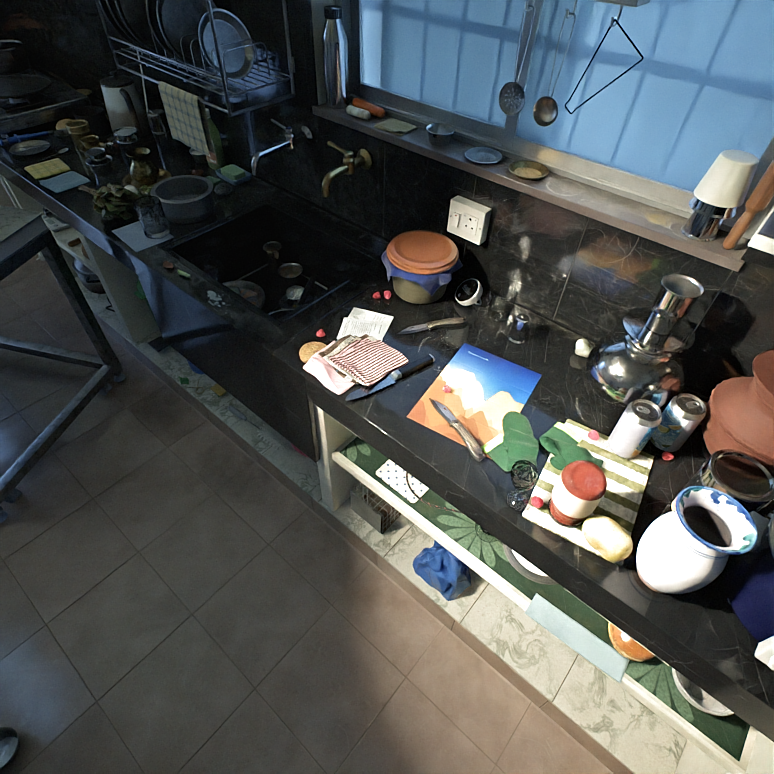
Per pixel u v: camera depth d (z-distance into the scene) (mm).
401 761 1334
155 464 1942
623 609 873
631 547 872
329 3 1370
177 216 1628
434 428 1103
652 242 1078
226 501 1840
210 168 1941
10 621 1548
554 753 1354
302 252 1793
